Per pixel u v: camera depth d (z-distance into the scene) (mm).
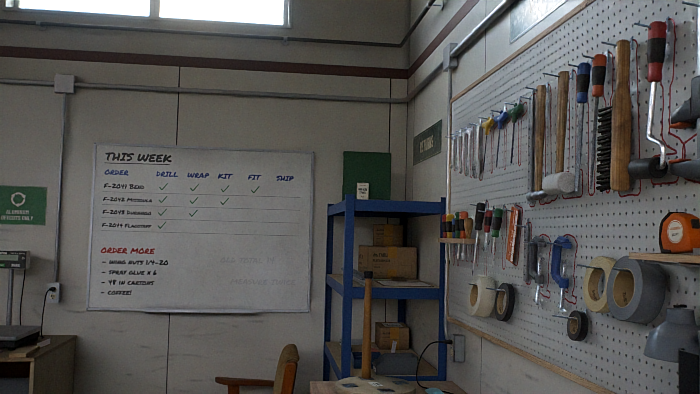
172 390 3614
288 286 3713
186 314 3646
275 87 3779
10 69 3601
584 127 1614
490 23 2379
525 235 1940
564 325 1688
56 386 3252
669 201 1261
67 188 3604
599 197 1530
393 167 3840
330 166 3794
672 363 1236
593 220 1555
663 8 1301
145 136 3672
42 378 3043
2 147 3573
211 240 3673
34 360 2915
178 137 3694
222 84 3742
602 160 1421
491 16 2318
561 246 1703
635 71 1395
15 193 3565
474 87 2509
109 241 3604
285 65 3793
